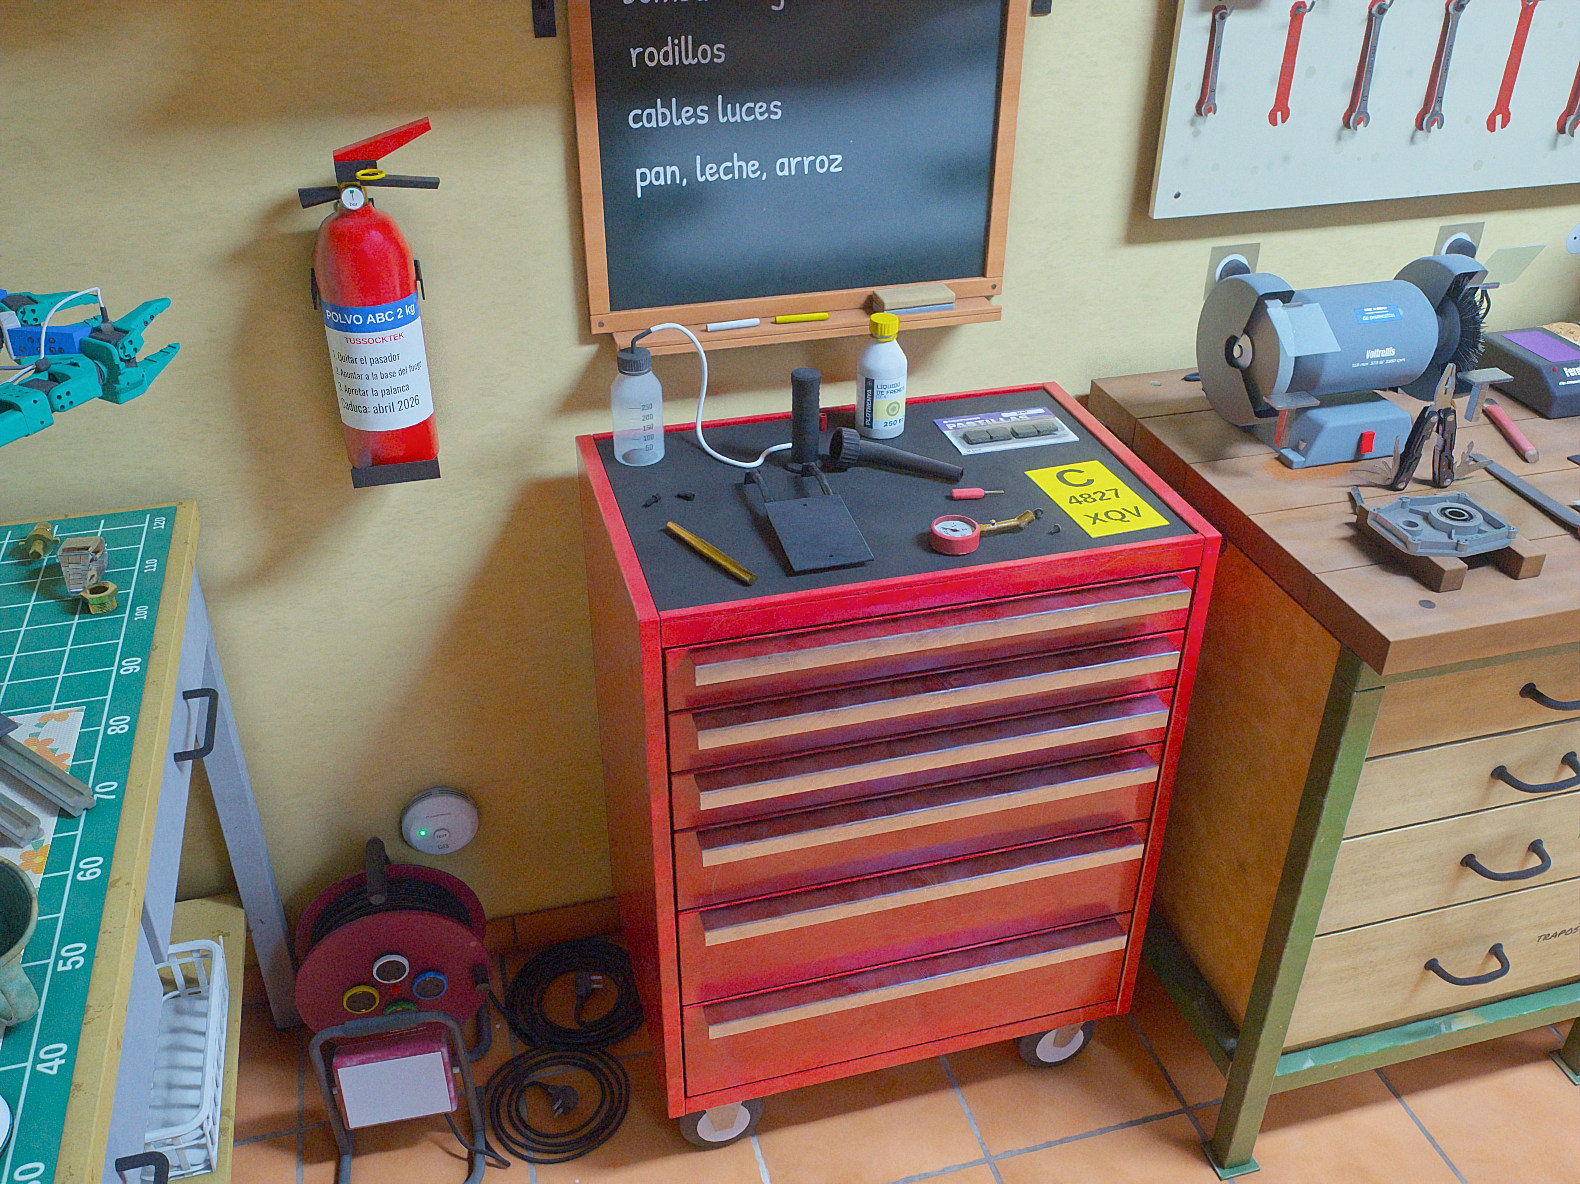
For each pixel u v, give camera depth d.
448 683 1.963
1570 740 1.670
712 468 1.701
